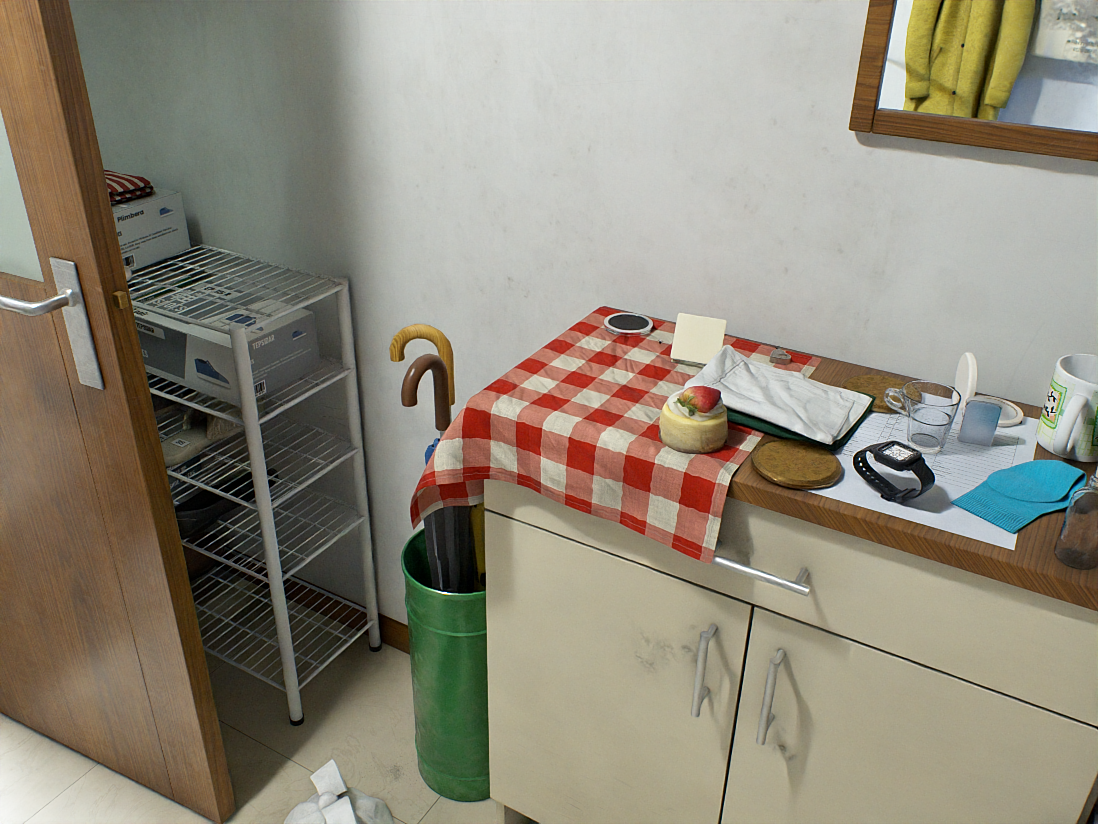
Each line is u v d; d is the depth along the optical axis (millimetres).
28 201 1186
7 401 1403
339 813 1402
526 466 1157
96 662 1629
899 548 950
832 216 1223
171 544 1409
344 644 2101
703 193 1299
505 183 1455
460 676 1592
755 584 1073
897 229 1188
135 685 1602
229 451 2114
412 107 1484
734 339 1334
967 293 1177
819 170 1207
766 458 1038
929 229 1169
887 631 1010
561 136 1373
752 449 1072
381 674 2023
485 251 1527
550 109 1364
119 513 1398
